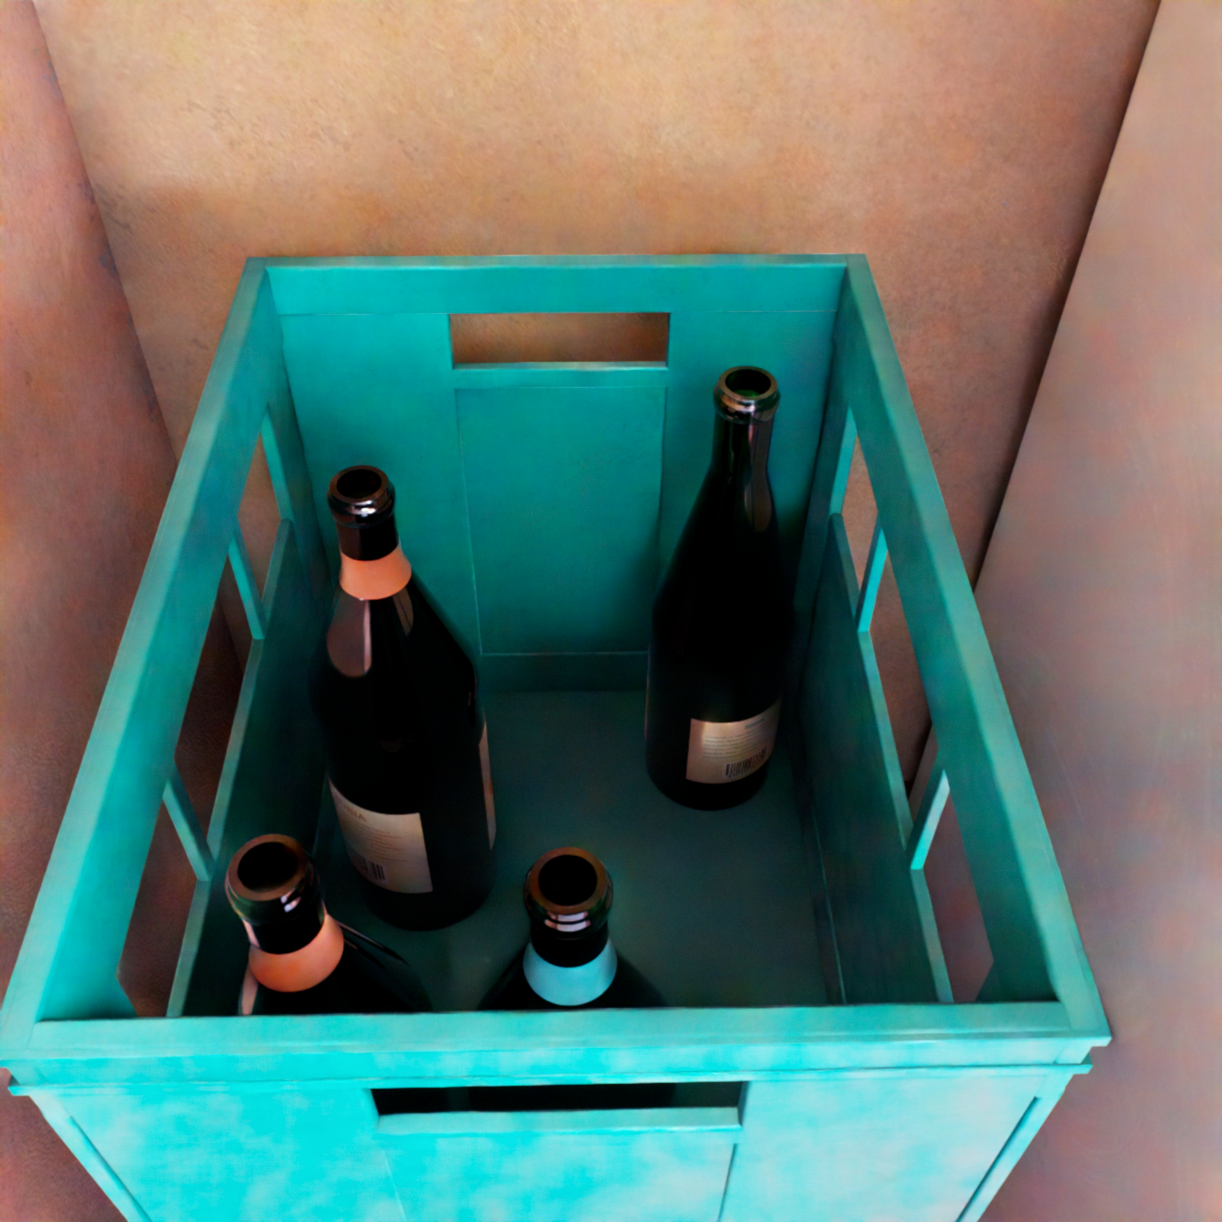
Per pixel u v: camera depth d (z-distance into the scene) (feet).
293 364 2.109
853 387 1.938
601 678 2.720
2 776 1.931
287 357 2.098
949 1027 1.112
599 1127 1.251
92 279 2.276
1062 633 2.382
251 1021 1.110
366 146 2.219
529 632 2.617
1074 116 2.188
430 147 2.221
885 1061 1.142
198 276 2.406
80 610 2.223
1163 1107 1.958
